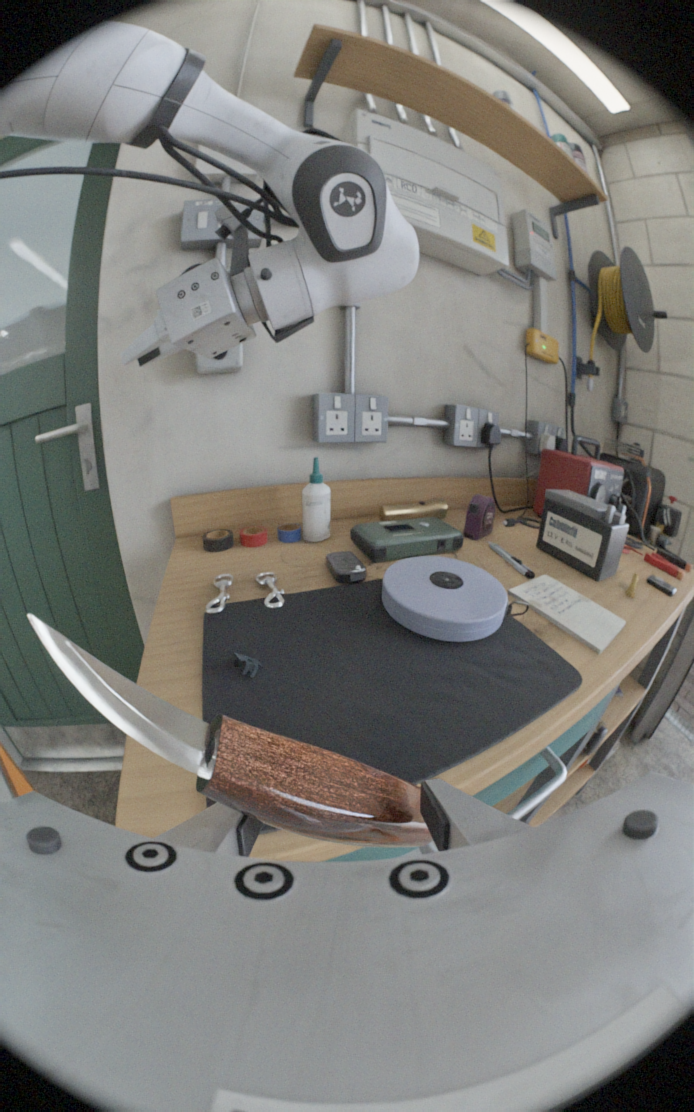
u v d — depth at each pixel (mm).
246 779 77
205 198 358
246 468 595
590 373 721
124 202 305
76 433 577
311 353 549
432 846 206
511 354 675
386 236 223
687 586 391
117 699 73
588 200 381
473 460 754
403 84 224
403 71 186
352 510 663
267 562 474
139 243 358
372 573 445
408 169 348
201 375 503
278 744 93
